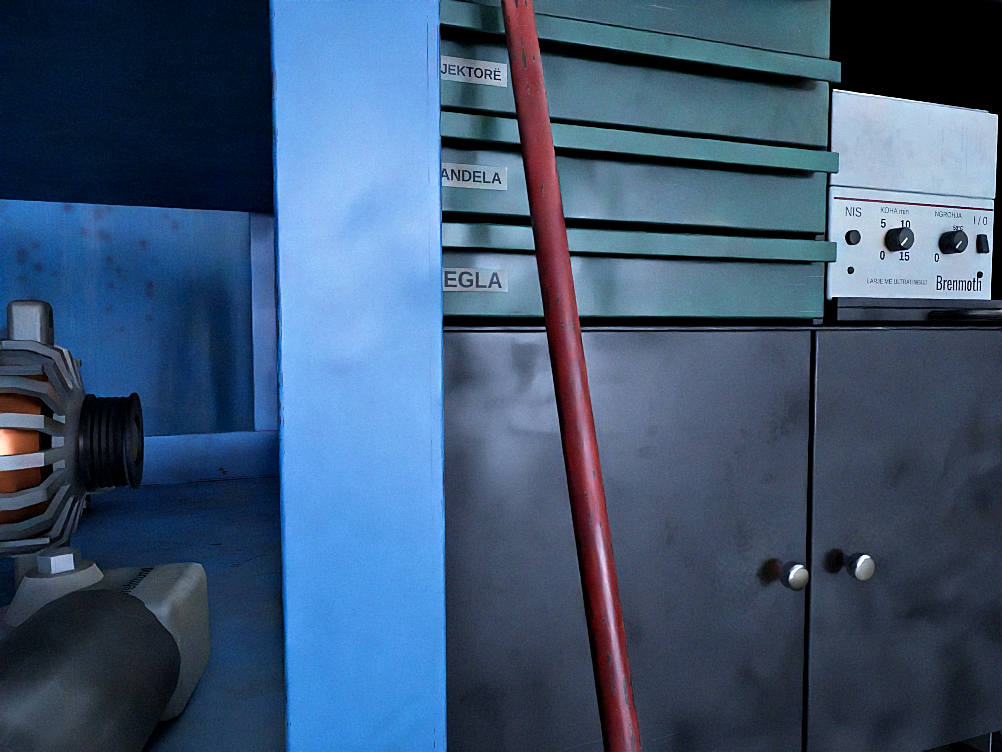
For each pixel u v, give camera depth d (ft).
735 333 2.176
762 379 2.219
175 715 0.889
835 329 2.316
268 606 1.332
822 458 2.317
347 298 0.493
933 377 2.462
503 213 1.905
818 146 2.247
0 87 1.219
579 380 1.488
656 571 2.127
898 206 2.537
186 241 3.975
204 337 4.033
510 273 1.920
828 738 2.391
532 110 1.589
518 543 1.972
